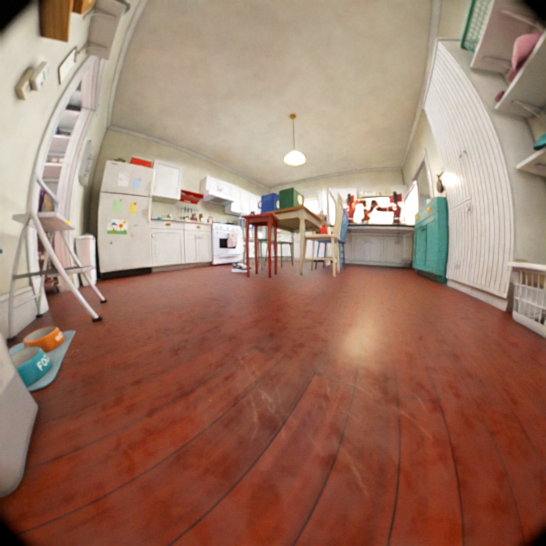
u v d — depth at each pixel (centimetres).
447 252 89.5
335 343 34.8
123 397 13.2
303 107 151.8
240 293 84.0
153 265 187.5
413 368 20.9
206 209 312.8
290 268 223.9
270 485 6.9
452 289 75.4
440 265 95.4
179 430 11.8
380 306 58.1
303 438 12.7
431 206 99.4
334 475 7.4
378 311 52.9
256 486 6.7
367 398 17.5
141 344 28.7
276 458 10.2
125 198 126.7
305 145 255.1
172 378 21.0
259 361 29.1
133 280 122.2
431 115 54.4
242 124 189.3
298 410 17.3
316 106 146.9
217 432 12.9
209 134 202.0
